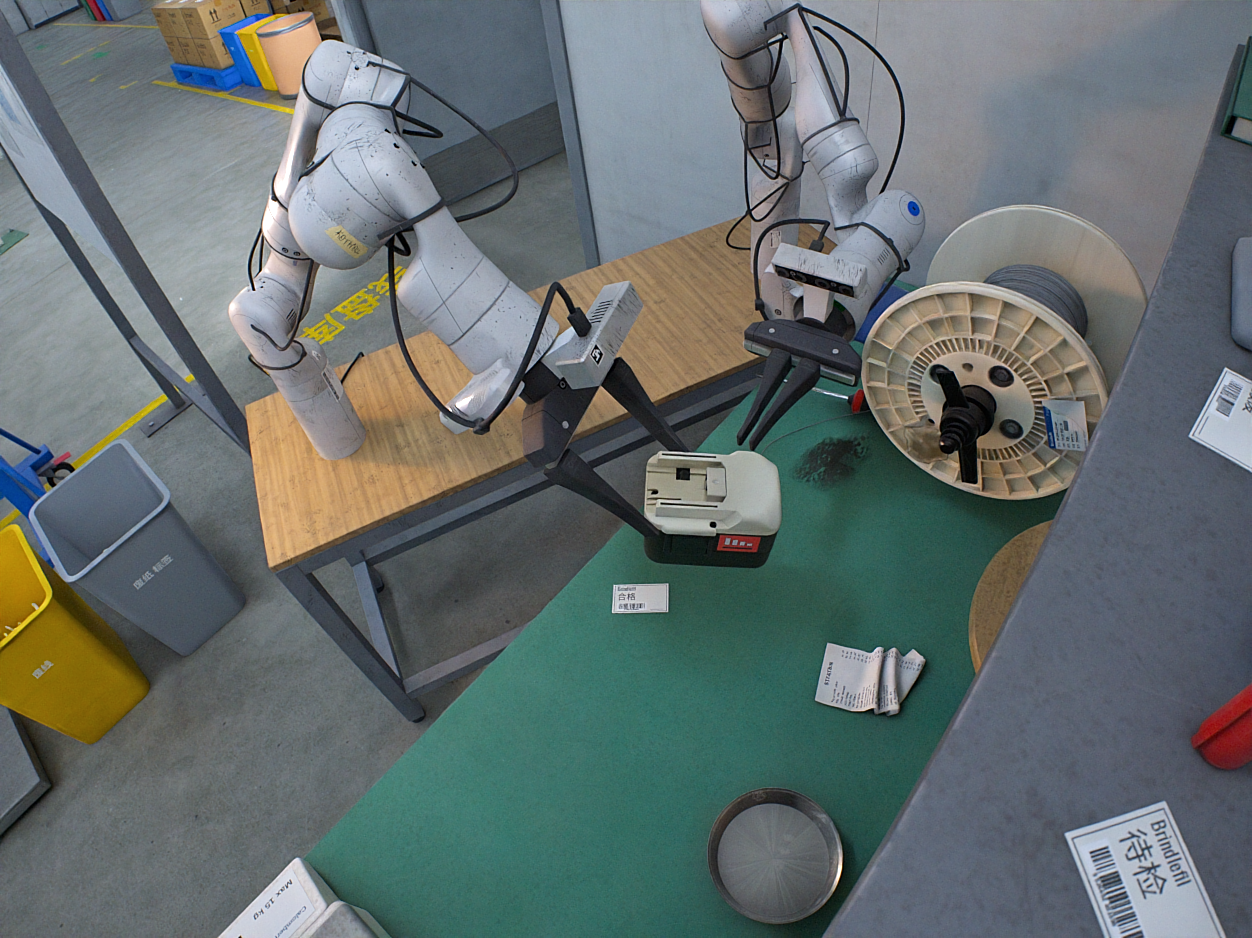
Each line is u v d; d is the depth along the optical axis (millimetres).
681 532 608
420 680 1475
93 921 1289
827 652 706
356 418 1188
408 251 551
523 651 742
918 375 701
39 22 9987
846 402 927
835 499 829
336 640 1241
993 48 1219
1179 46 1004
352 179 451
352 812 645
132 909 1308
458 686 1608
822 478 850
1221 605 223
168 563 1543
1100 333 701
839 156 781
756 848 587
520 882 594
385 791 656
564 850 609
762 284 763
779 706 677
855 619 728
